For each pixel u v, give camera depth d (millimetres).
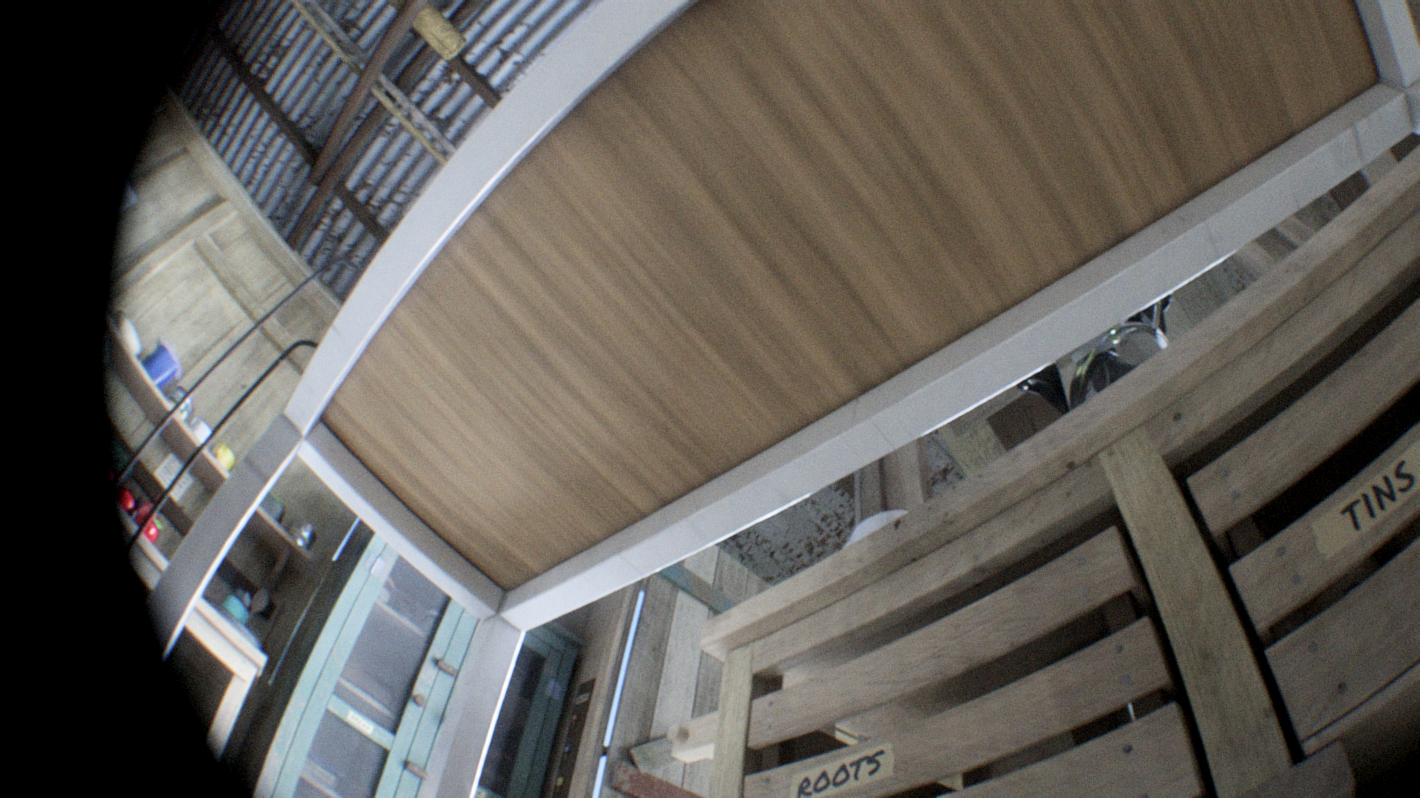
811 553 2918
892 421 480
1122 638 374
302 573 1471
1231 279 2180
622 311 477
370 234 2216
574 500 581
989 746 382
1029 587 460
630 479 565
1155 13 352
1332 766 211
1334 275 417
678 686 1826
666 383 510
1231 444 508
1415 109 317
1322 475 533
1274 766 240
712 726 602
